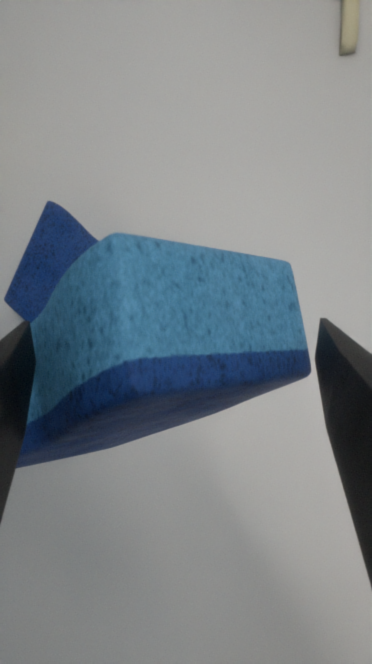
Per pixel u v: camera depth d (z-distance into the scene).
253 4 0.394
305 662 0.300
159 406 0.110
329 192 0.357
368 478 0.102
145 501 0.329
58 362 0.113
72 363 0.105
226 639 0.308
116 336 0.094
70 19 0.410
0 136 0.396
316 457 0.323
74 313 0.104
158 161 0.376
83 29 0.407
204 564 0.317
